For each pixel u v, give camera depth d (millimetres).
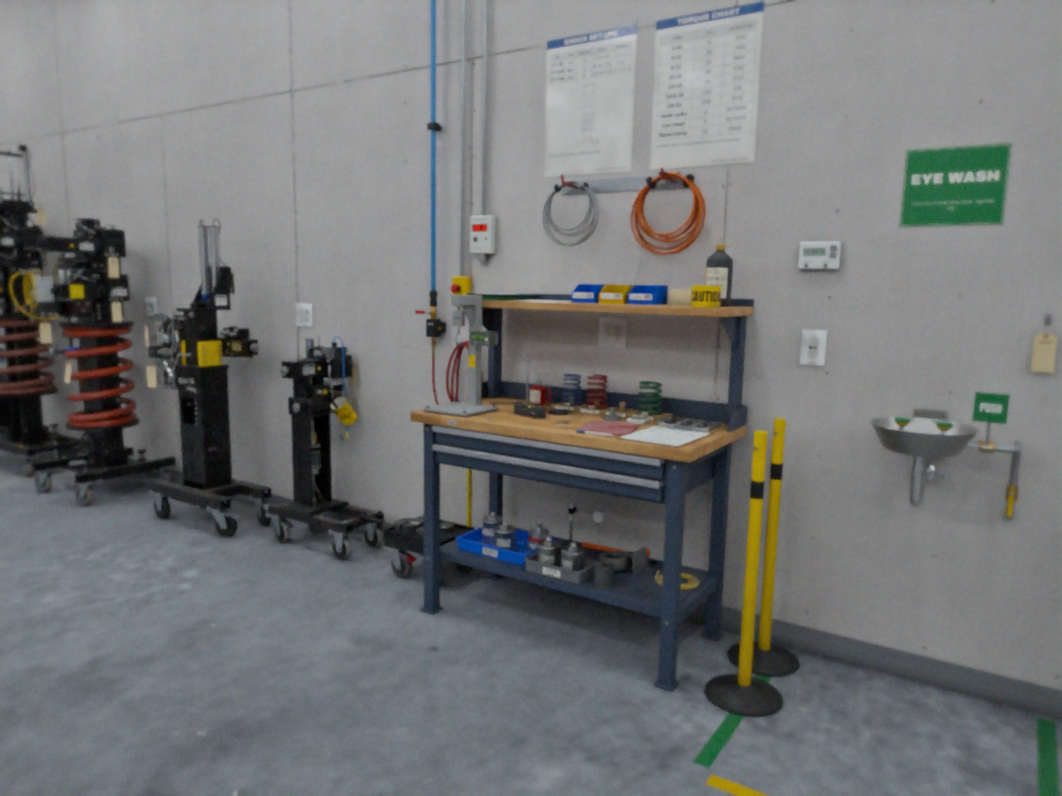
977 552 2574
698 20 2872
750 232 2862
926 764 2247
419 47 3603
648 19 2979
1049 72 2315
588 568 2912
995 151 2412
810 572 2889
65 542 3984
